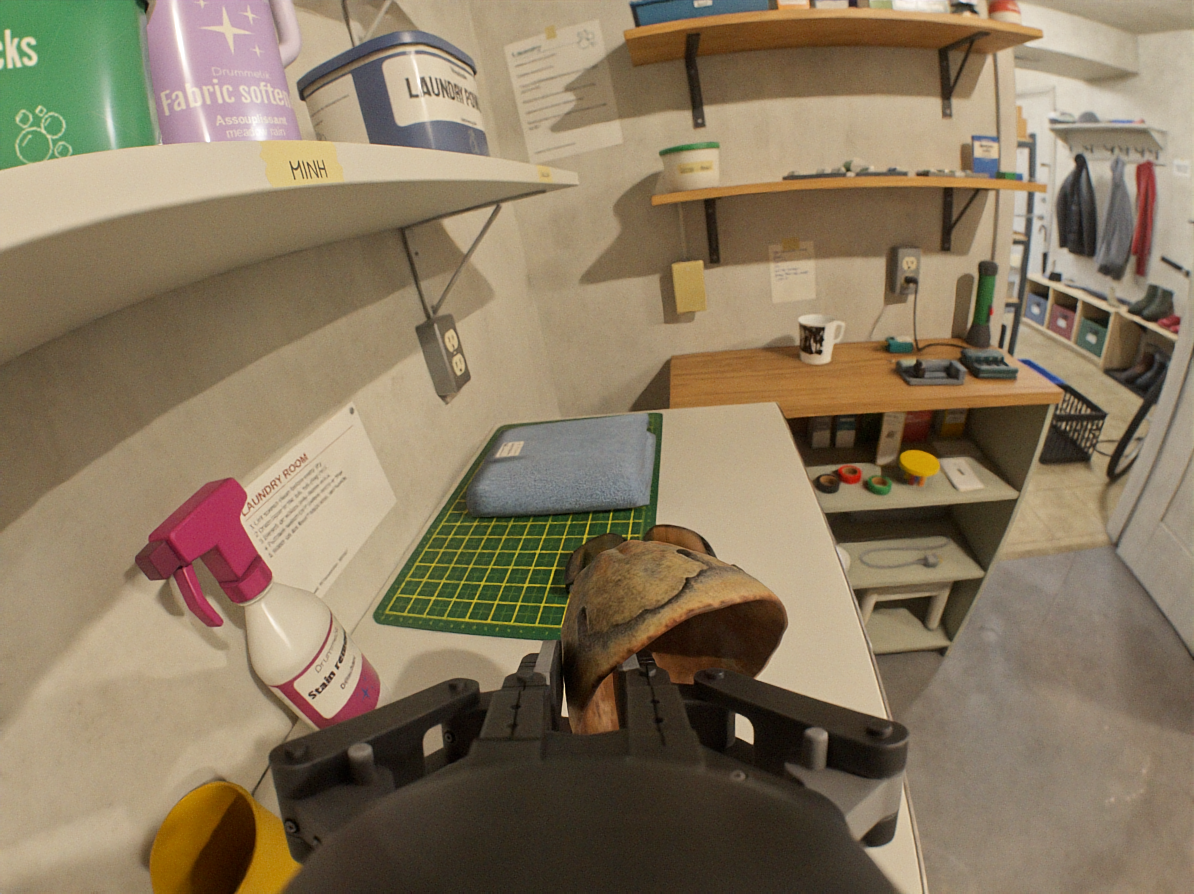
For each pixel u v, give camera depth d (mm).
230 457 325
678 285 974
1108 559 1074
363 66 275
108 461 225
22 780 126
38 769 139
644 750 66
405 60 278
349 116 299
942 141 700
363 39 432
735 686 105
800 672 318
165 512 265
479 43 786
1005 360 761
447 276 692
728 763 72
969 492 802
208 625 221
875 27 534
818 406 760
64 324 162
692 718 108
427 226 633
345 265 465
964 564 923
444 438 669
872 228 842
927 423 958
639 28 593
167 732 235
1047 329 2672
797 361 930
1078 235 2222
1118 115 1507
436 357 619
